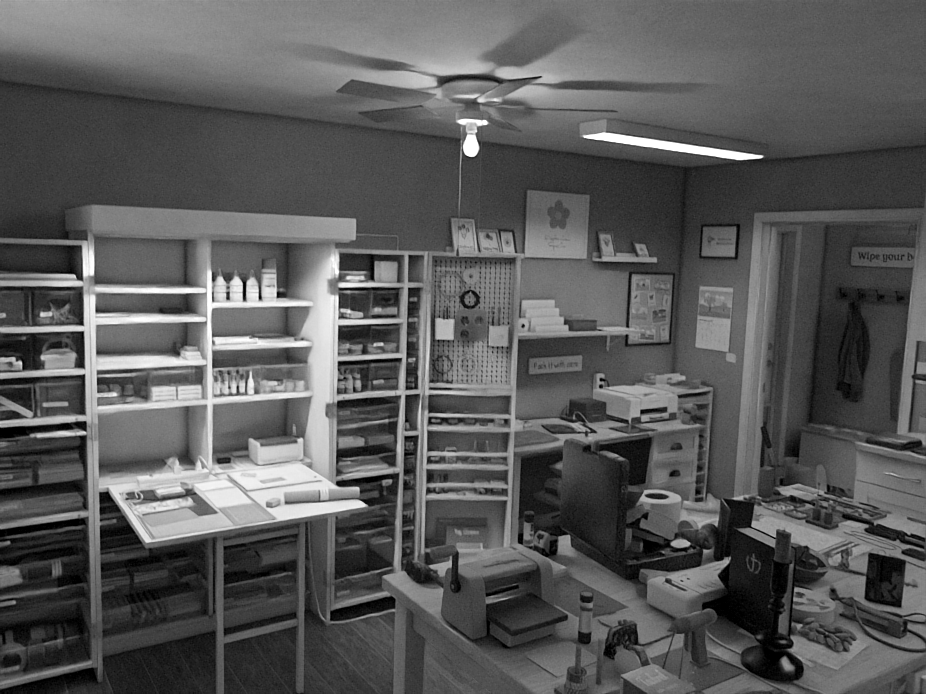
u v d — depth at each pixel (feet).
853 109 10.908
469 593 5.966
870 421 20.759
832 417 21.646
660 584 6.552
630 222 17.559
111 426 12.000
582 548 7.776
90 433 10.180
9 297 9.597
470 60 8.821
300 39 8.160
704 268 18.014
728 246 17.408
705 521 8.860
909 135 12.918
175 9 7.253
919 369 14.108
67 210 11.117
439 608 6.521
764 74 9.040
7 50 9.042
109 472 11.607
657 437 15.848
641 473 14.025
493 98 9.753
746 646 6.042
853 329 20.639
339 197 13.700
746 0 6.499
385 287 13.016
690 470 16.560
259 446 12.162
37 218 11.221
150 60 9.313
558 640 6.043
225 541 9.628
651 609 6.628
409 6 6.943
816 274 21.602
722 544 7.539
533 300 16.164
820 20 6.970
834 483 20.385
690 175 18.251
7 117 10.884
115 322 10.806
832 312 21.533
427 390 12.892
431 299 13.031
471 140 9.963
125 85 10.847
